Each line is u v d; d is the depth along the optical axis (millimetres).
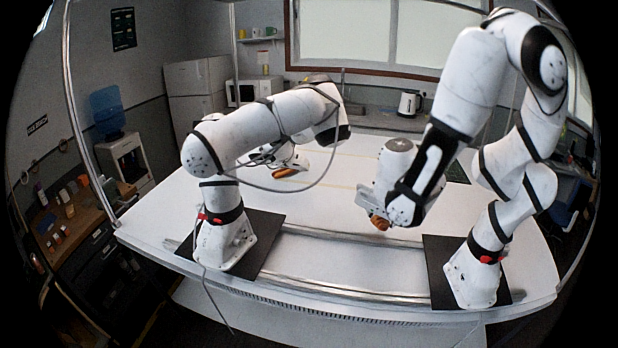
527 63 189
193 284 1243
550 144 264
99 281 1160
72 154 1209
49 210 880
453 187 1014
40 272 463
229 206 630
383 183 576
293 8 2003
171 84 1997
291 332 1015
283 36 2089
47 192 938
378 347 910
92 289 1077
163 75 2102
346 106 2205
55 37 738
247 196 990
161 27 1885
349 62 2160
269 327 1037
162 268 1563
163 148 2285
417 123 1745
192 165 468
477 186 1010
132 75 1704
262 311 1122
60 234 742
